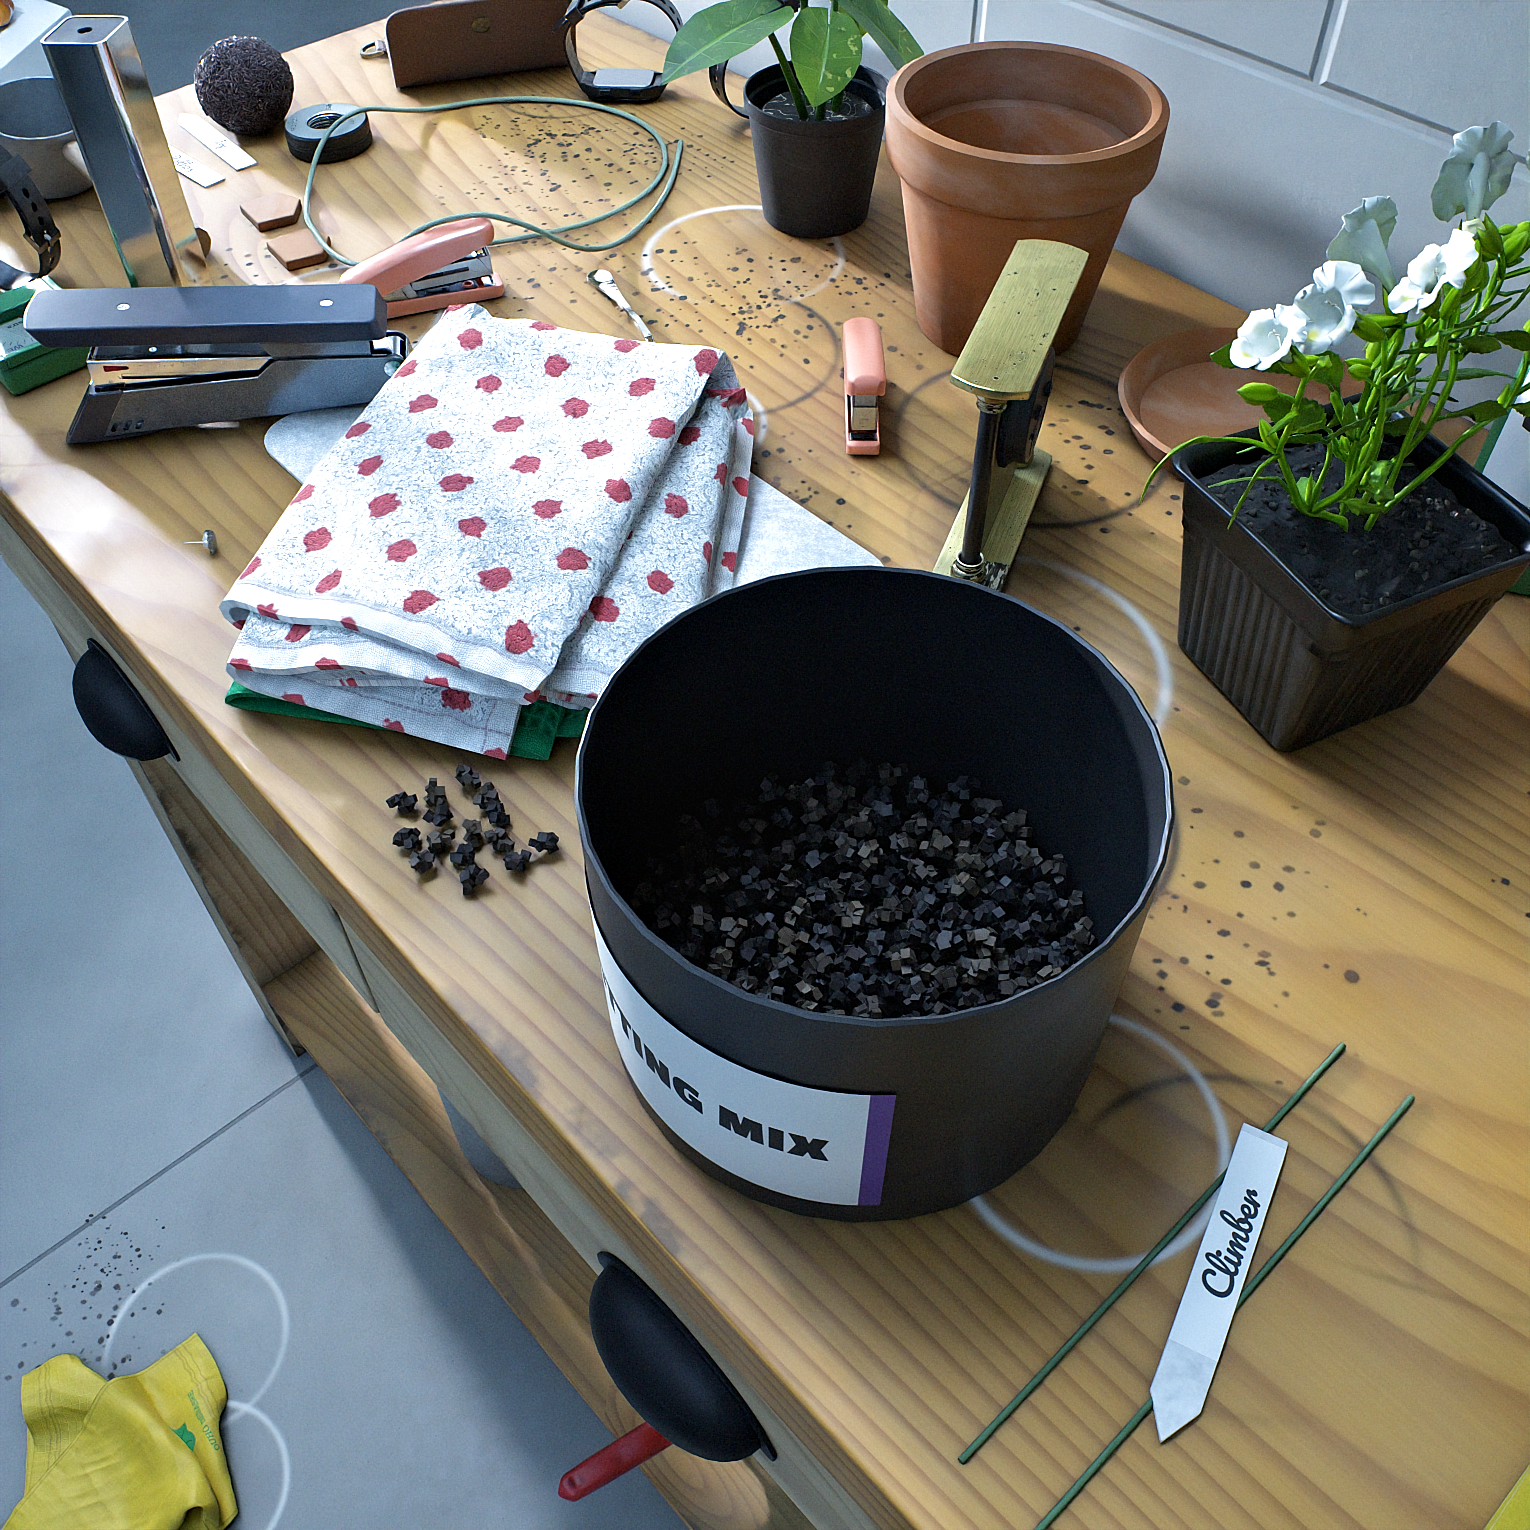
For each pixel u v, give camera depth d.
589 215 0.781
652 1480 1.048
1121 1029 0.441
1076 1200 0.404
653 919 0.465
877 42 0.683
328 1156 1.369
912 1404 0.368
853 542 0.591
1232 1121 0.420
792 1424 0.393
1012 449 0.543
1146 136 0.592
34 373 0.671
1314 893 0.474
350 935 0.604
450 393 0.576
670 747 0.432
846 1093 0.339
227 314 0.610
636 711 0.403
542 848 0.482
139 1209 1.333
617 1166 0.412
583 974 0.456
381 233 0.771
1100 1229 0.398
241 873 1.228
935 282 0.657
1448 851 0.485
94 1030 1.463
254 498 0.619
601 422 0.563
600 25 0.958
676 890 0.441
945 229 0.626
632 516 0.533
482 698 0.509
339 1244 1.311
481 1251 1.165
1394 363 0.460
